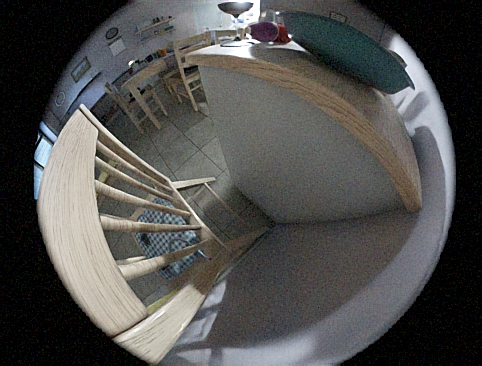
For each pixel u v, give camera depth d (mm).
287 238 423
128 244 706
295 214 400
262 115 181
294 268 220
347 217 183
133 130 1249
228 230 806
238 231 804
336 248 159
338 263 125
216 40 665
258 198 637
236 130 280
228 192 909
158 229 135
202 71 178
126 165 165
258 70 102
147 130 1210
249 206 869
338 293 75
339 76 93
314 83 76
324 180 179
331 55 73
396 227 60
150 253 247
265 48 125
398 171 52
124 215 812
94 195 53
